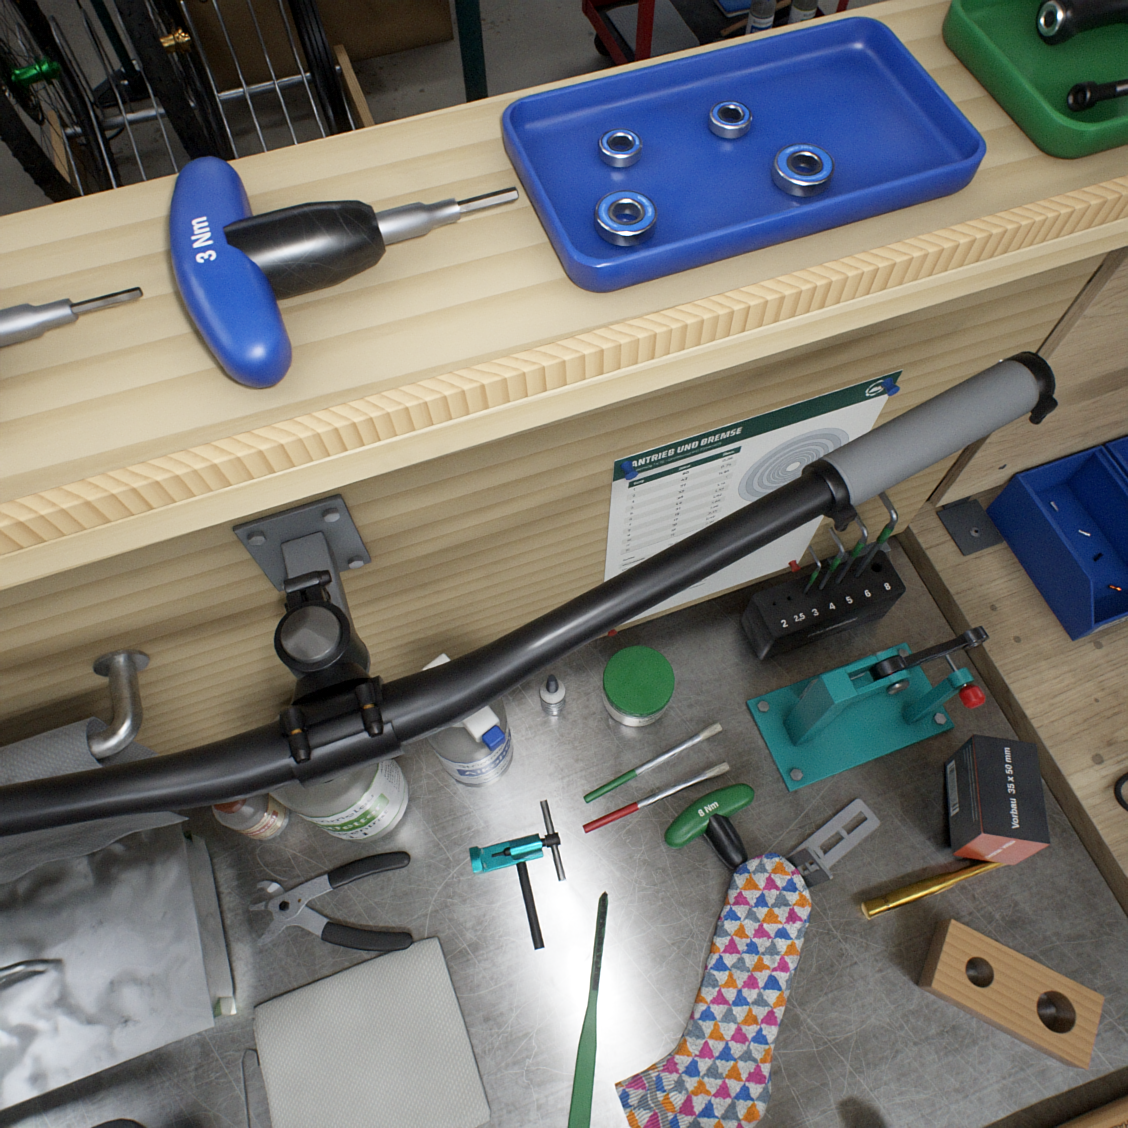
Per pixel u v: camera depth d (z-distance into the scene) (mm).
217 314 261
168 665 571
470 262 303
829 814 803
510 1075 712
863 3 2817
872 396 595
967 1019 728
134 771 379
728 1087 700
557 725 841
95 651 523
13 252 306
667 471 583
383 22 2620
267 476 265
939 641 879
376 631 639
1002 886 775
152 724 641
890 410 625
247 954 752
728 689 857
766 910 745
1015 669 865
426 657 717
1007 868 782
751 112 324
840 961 748
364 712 391
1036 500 865
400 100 2613
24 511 243
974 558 920
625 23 2541
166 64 1822
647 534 660
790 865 741
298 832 798
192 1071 714
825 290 284
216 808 702
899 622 888
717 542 413
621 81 324
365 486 474
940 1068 713
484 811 806
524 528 582
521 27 2768
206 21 2445
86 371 282
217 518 274
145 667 556
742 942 747
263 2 2455
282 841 794
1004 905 768
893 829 797
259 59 2584
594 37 2744
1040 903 769
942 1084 708
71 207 316
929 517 942
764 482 654
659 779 818
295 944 756
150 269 302
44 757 506
